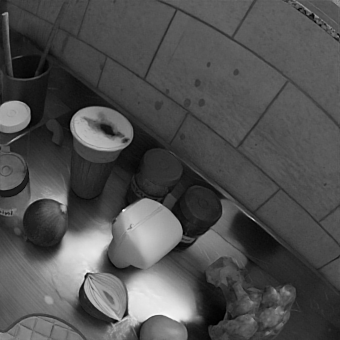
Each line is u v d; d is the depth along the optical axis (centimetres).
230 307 32.0
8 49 33.1
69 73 51.0
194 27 34.0
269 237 44.8
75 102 54.6
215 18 31.6
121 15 38.7
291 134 34.9
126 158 54.4
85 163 36.4
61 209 33.6
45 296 31.1
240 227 47.4
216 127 41.4
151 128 48.8
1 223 34.5
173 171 42.3
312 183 36.5
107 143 34.0
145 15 36.7
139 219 33.6
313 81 28.9
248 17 29.0
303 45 27.0
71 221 40.8
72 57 50.0
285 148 36.5
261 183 42.0
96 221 42.8
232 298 37.1
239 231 48.0
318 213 38.2
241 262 49.1
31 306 29.0
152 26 37.3
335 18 26.7
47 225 31.8
